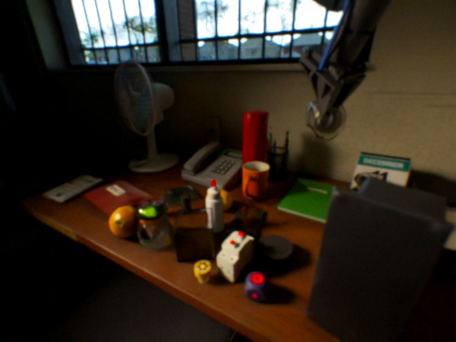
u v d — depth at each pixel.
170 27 1.106
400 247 0.237
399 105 0.657
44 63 1.457
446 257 0.417
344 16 0.351
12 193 1.410
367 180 0.330
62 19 1.447
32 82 1.613
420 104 0.634
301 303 0.385
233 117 0.933
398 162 0.640
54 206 0.670
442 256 0.420
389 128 0.688
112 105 1.279
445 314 0.367
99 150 1.507
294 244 0.514
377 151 0.725
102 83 1.254
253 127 0.688
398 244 0.238
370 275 0.269
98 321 0.631
